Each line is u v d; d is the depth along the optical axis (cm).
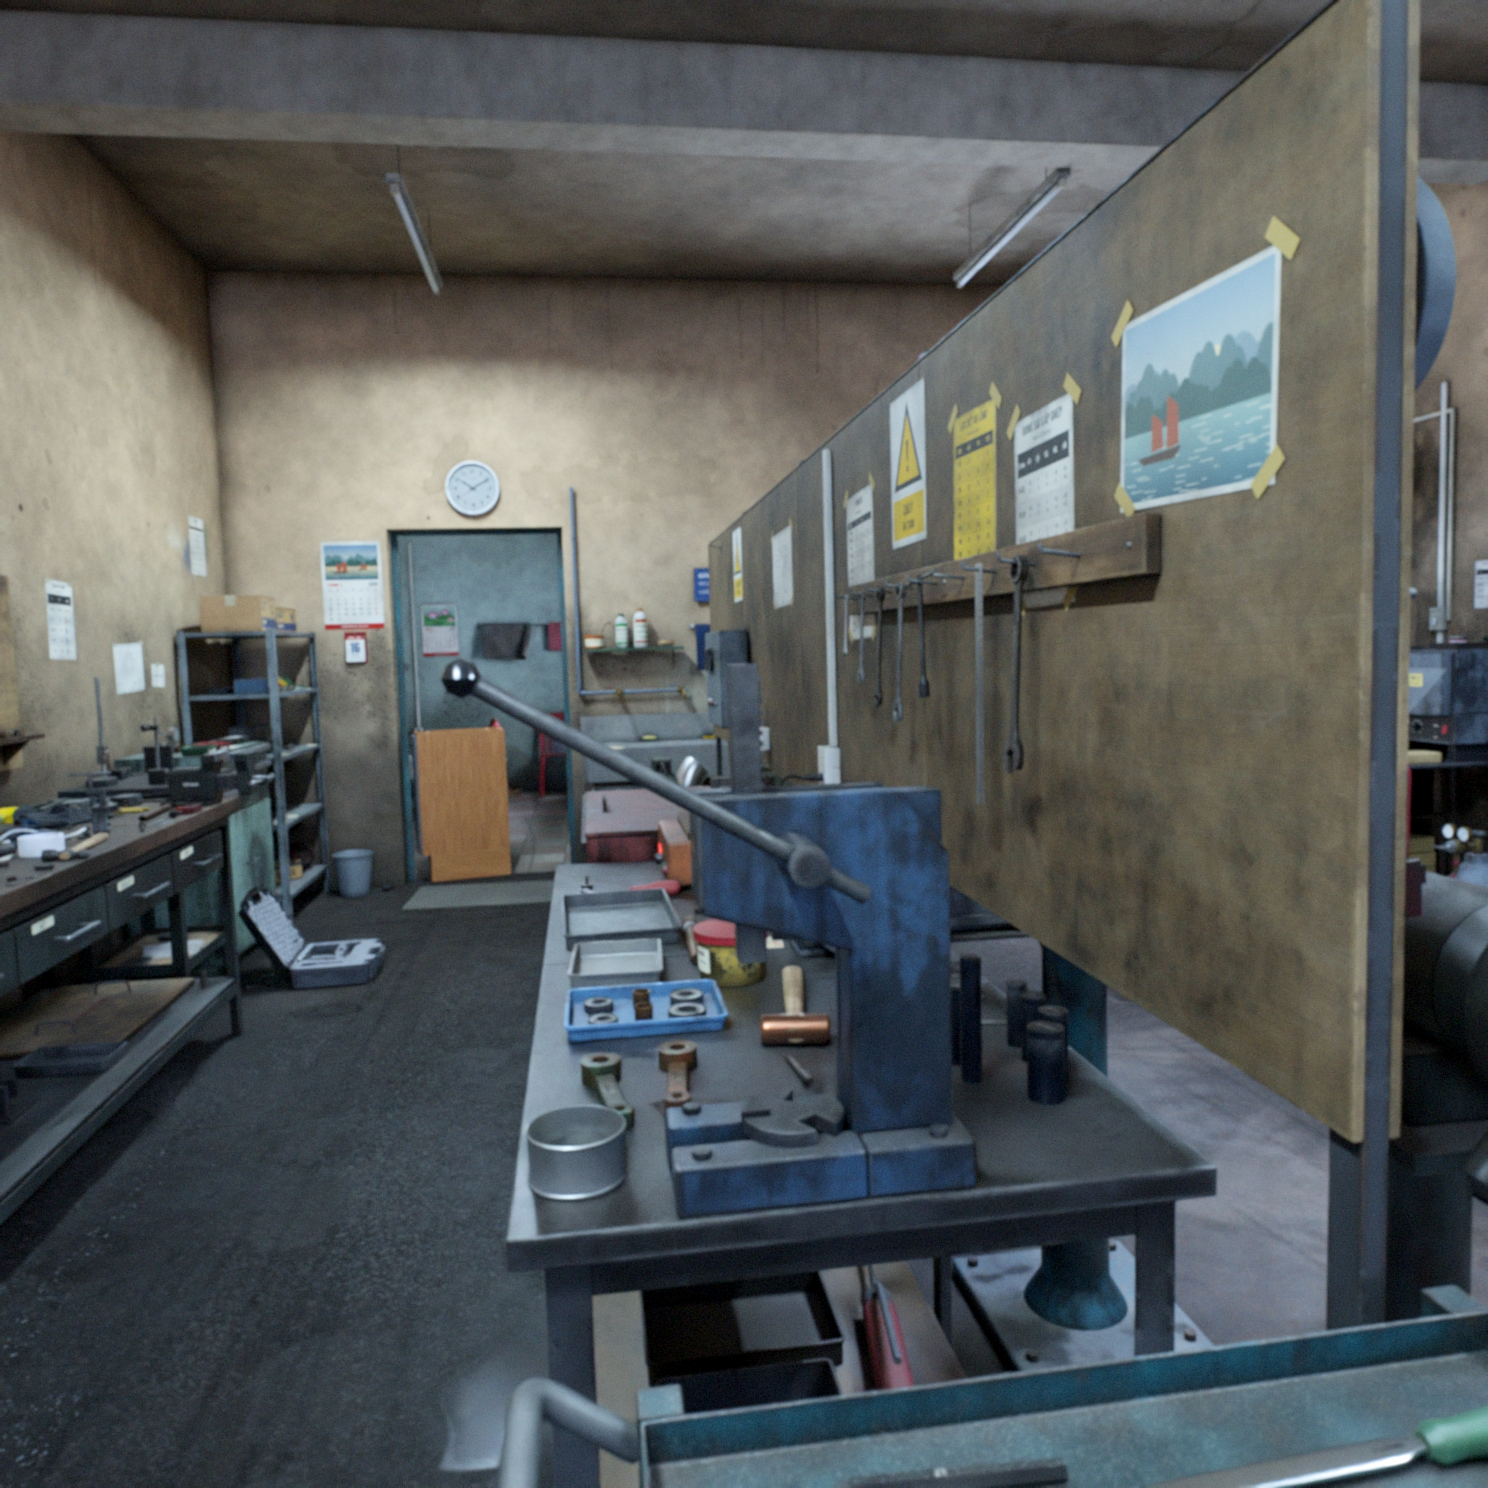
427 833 644.2
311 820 628.3
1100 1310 207.0
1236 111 91.7
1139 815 113.1
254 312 603.7
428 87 374.2
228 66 364.6
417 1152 294.6
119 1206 269.4
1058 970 205.5
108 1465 181.8
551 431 631.6
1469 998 100.0
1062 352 126.5
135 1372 205.7
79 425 437.3
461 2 358.8
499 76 377.2
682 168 488.4
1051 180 437.7
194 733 552.0
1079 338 122.1
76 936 257.5
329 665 623.4
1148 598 109.5
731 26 377.5
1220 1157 278.5
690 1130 101.9
